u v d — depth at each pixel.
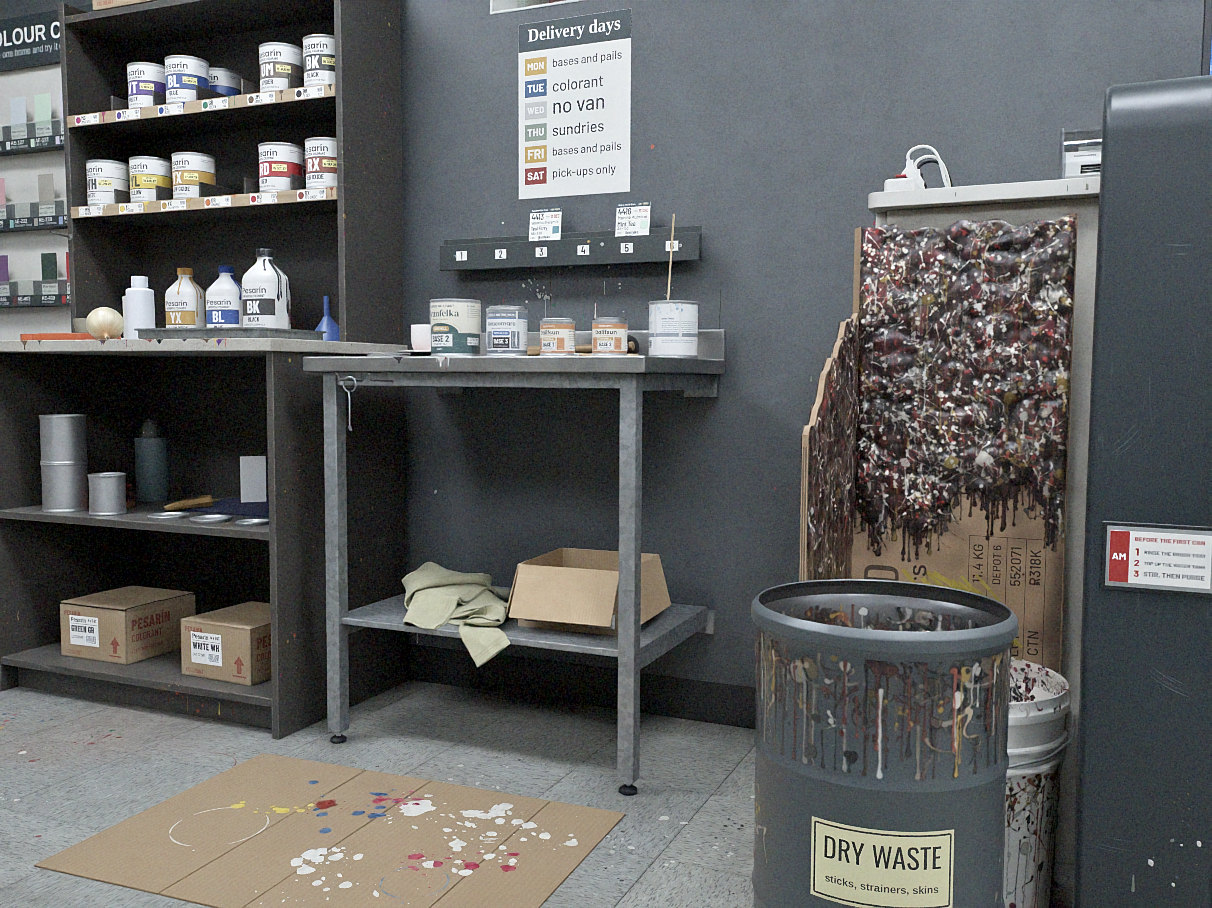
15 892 1.689
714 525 2.479
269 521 2.353
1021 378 1.701
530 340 2.605
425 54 2.712
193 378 3.060
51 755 2.289
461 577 2.425
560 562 2.466
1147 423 1.333
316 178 2.562
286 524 2.379
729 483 2.457
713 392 2.434
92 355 2.959
